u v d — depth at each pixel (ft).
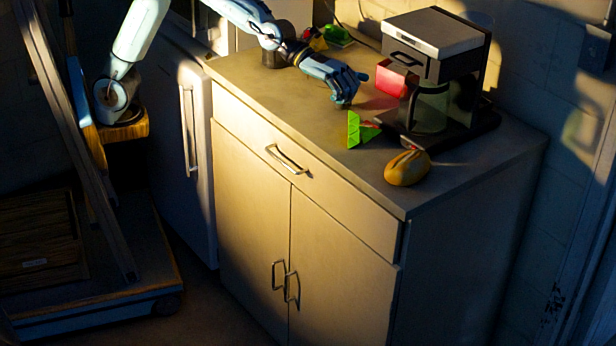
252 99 6.280
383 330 5.901
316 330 6.895
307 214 6.263
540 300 6.711
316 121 6.004
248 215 7.234
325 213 6.014
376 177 5.381
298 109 6.155
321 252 6.292
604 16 5.130
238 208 7.370
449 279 6.077
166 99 7.815
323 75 5.422
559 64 5.638
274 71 6.713
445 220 5.521
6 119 9.201
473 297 6.595
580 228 5.973
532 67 5.880
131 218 8.566
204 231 8.211
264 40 5.610
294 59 5.580
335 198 5.809
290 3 7.308
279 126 6.059
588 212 5.845
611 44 5.084
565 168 5.951
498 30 6.042
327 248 6.184
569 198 6.020
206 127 7.337
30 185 9.933
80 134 6.457
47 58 5.896
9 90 9.029
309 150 5.805
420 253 5.527
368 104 6.270
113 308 7.565
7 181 9.661
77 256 7.442
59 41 9.165
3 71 8.842
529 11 5.698
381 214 5.367
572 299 6.486
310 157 5.904
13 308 7.228
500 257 6.536
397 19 5.398
